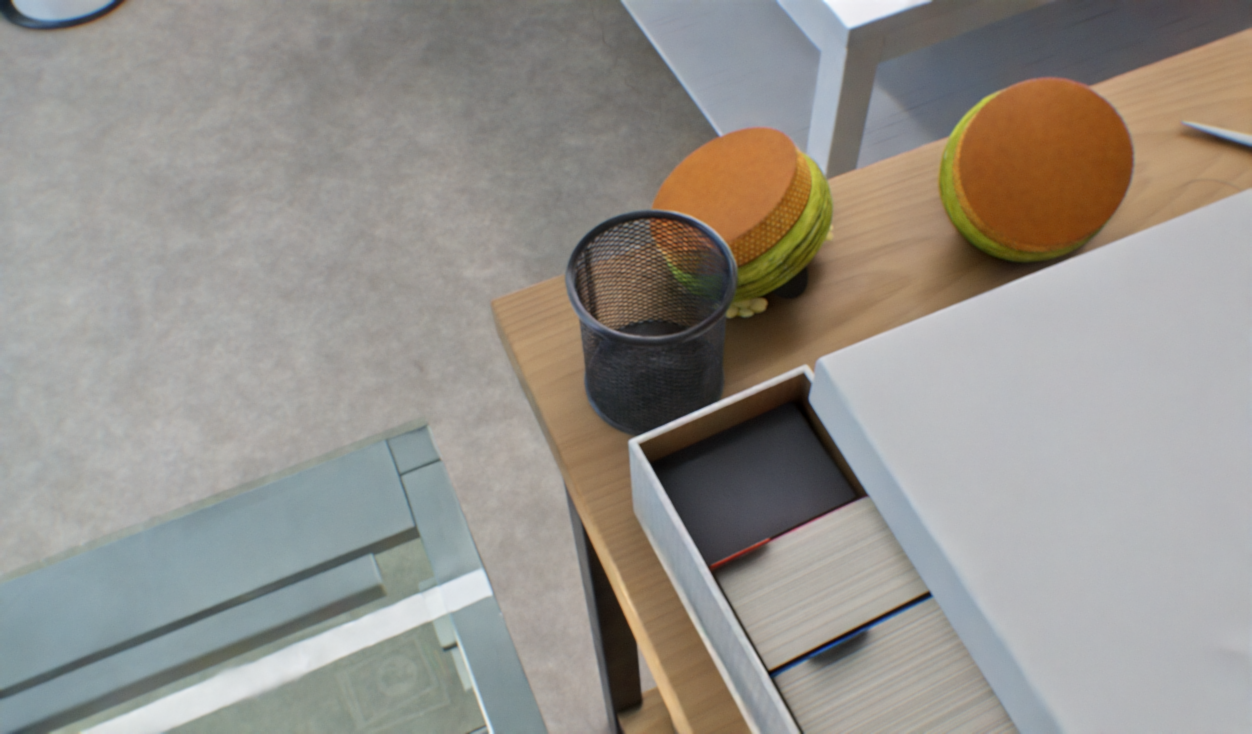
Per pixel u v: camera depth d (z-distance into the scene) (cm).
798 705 45.7
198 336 179.9
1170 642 21.8
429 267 186.6
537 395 62.9
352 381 173.6
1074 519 23.4
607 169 198.4
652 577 56.3
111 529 160.1
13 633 51.3
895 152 165.4
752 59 178.6
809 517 51.9
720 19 184.7
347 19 225.6
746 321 65.4
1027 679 21.6
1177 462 24.1
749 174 61.3
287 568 52.7
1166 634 21.9
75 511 162.0
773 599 48.4
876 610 48.0
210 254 190.0
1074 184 61.4
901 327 26.5
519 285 183.6
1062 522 23.4
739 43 181.0
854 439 25.6
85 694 51.1
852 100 121.0
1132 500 23.6
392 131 206.1
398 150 203.1
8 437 169.9
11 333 181.6
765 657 46.9
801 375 54.1
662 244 59.1
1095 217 61.2
